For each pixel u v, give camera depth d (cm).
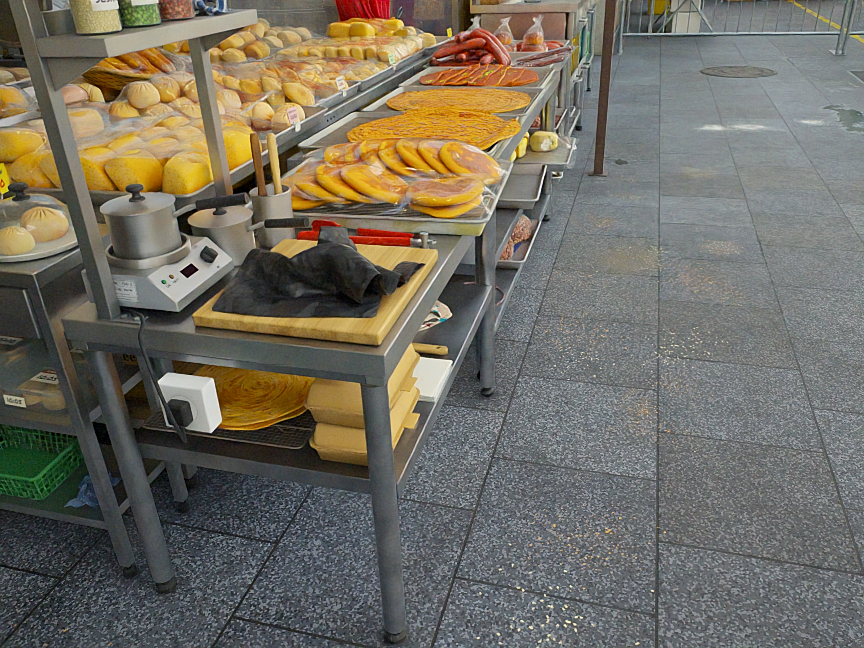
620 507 164.5
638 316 245.7
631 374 213.7
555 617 138.6
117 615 142.8
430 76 282.5
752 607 139.0
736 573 146.4
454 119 213.0
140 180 142.9
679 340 230.3
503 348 229.9
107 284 113.8
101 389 123.3
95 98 230.7
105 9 95.7
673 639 133.3
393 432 124.9
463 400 204.9
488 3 373.2
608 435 188.2
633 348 227.0
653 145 440.7
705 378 210.3
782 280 266.5
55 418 136.4
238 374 147.4
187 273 119.7
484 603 142.1
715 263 282.2
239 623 140.1
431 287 124.4
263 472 128.2
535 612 139.8
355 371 106.1
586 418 195.1
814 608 138.2
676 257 288.8
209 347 111.6
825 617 136.4
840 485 168.2
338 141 197.7
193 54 132.4
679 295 258.7
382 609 131.9
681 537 155.7
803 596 140.8
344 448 122.8
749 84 600.0
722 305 250.6
